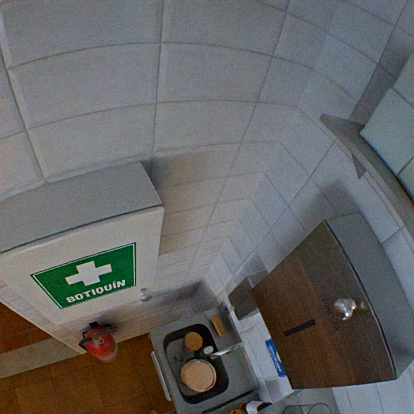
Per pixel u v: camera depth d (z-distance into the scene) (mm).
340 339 336
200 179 509
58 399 1730
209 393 1026
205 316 1069
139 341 1905
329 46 184
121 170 399
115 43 202
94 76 239
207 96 312
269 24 176
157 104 311
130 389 1779
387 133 147
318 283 359
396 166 158
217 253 937
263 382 870
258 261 704
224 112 349
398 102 104
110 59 222
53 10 130
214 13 168
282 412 492
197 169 476
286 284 445
